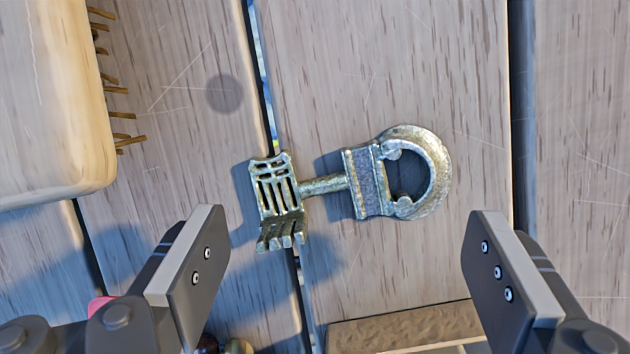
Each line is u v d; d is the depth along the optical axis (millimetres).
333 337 144
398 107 130
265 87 544
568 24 117
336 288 150
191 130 138
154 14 129
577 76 121
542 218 134
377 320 147
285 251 149
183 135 139
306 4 124
